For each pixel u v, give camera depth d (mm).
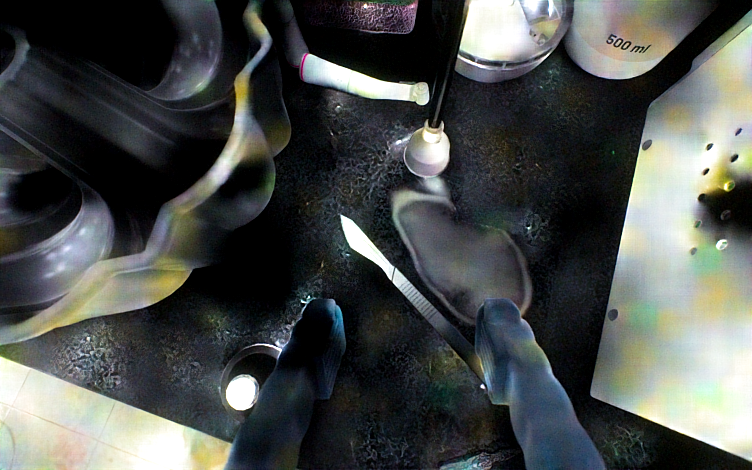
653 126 207
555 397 107
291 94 244
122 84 183
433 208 219
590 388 191
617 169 220
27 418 922
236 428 194
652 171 193
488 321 147
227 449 881
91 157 176
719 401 114
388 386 196
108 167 185
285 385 120
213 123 229
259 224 222
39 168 229
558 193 218
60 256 214
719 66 167
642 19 188
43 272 206
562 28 199
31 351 209
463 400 192
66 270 212
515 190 220
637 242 185
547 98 234
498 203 218
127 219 215
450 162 226
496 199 219
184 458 882
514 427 116
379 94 229
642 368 152
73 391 933
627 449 183
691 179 161
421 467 185
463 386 194
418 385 195
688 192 160
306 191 226
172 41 239
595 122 228
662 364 142
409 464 186
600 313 200
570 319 200
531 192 219
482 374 192
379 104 239
